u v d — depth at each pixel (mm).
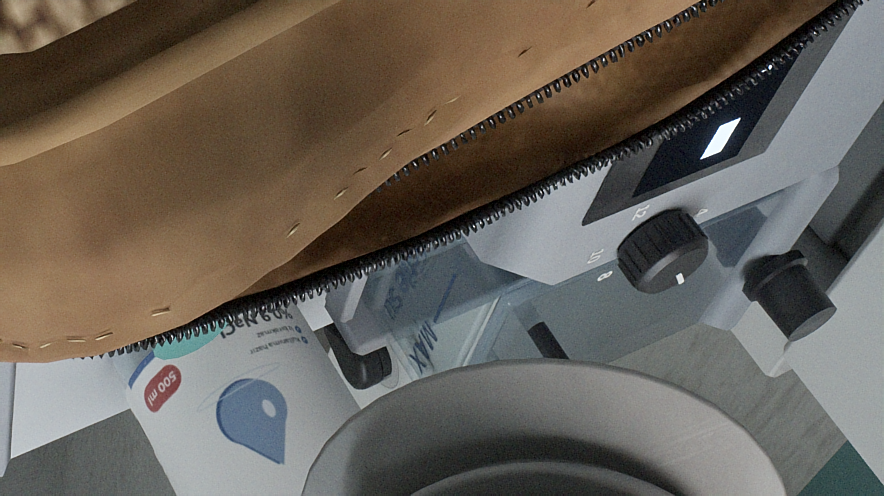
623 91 287
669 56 290
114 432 2012
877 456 705
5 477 2417
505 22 195
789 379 848
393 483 150
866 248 673
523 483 141
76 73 183
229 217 184
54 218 181
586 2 203
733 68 285
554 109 285
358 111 187
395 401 148
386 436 149
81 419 657
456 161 281
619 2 207
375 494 151
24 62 185
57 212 181
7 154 178
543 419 144
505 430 145
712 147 489
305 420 576
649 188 490
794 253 609
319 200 195
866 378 696
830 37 470
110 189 181
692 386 924
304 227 196
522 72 205
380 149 196
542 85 215
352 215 272
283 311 609
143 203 181
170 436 590
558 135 284
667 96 286
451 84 198
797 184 578
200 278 189
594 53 215
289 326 604
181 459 586
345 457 152
